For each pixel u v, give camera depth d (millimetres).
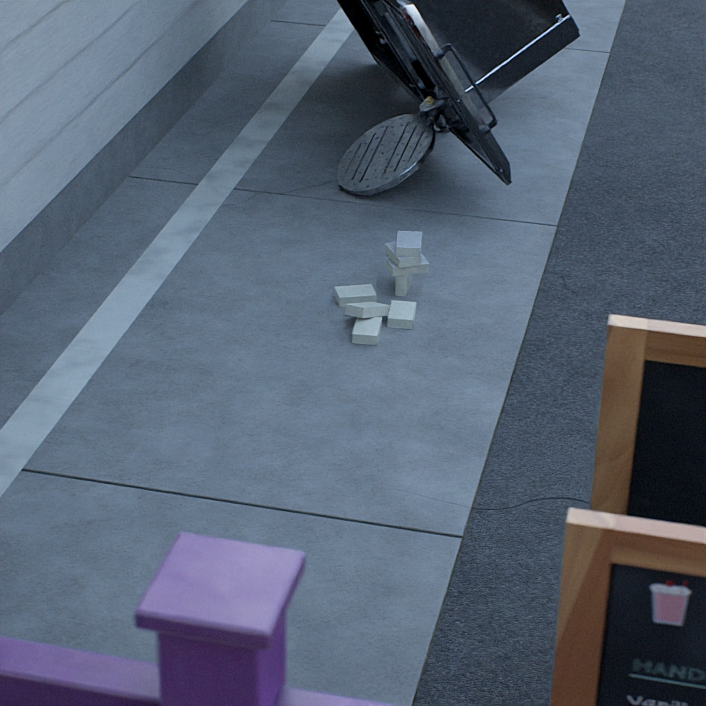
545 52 4773
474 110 4153
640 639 1607
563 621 1605
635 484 2013
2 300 3760
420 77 4591
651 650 1614
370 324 3712
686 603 1560
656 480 2001
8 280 3779
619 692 1665
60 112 3938
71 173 4054
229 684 1288
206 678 1291
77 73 4022
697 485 1990
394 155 4383
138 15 4394
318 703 1341
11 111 3677
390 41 4523
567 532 1526
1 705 1388
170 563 1310
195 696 1303
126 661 1382
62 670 1371
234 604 1266
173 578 1293
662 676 1634
